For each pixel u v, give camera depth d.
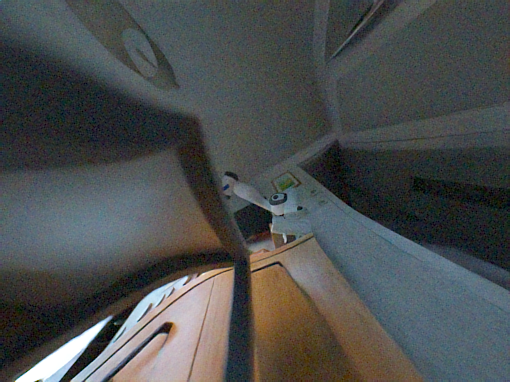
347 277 0.505
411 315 0.442
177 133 0.097
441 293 0.458
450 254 3.643
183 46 1.426
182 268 0.255
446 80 0.860
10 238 0.213
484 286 0.454
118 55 1.132
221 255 0.272
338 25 1.136
